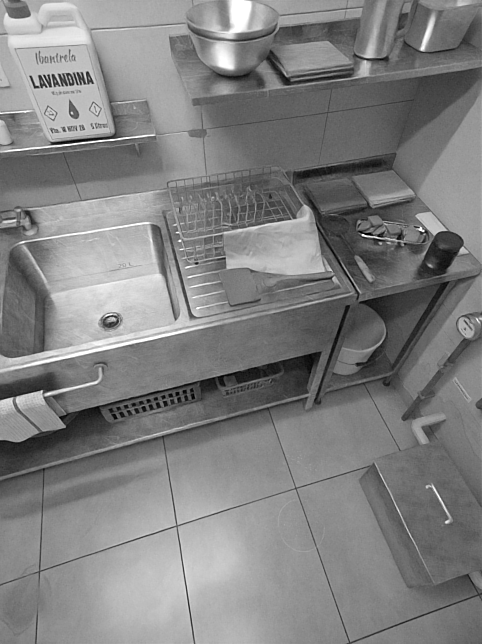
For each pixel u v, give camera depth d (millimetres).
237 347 1269
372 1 1009
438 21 1059
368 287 1235
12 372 1045
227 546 1572
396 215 1456
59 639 1405
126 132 1145
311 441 1833
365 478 1649
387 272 1276
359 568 1535
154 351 1159
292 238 1260
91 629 1420
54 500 1671
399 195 1493
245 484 1714
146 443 1819
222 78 1018
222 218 1426
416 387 1832
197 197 1492
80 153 1272
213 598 1473
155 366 1221
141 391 1312
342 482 1725
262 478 1730
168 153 1350
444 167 1382
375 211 1470
